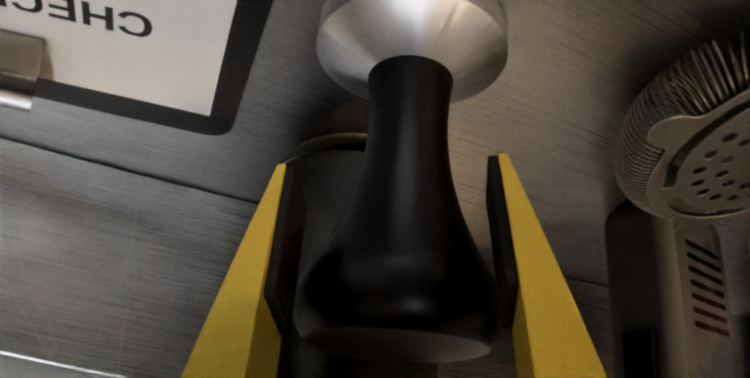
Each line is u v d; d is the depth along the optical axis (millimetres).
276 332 108
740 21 143
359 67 153
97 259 236
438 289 108
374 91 147
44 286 222
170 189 261
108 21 157
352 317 108
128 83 185
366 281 109
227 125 209
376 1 138
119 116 214
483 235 296
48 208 233
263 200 115
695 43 154
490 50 149
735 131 152
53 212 234
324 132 215
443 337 110
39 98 204
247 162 241
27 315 215
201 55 170
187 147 233
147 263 245
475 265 116
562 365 84
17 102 174
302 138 220
